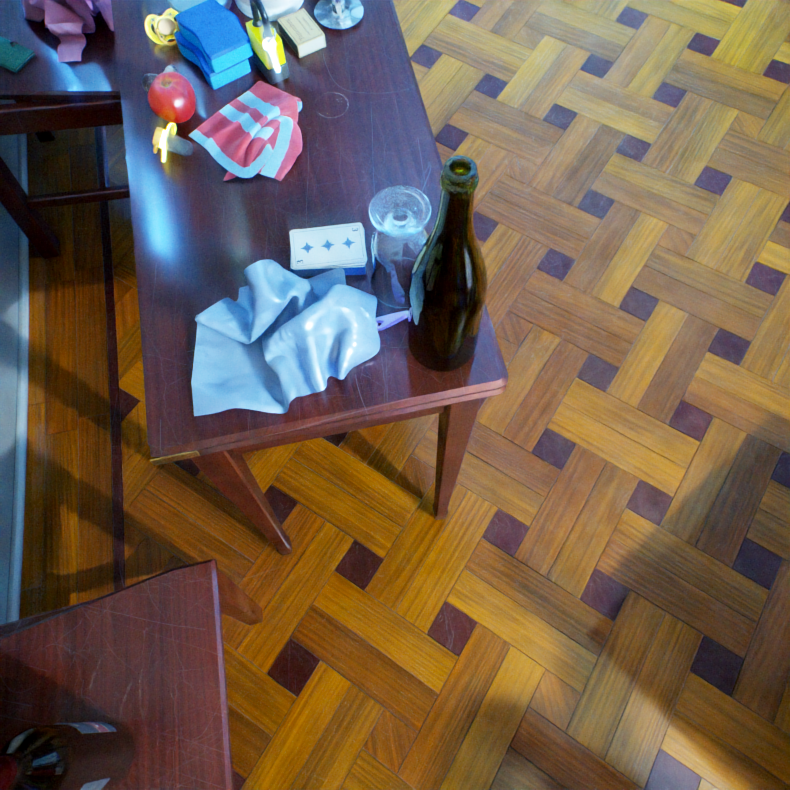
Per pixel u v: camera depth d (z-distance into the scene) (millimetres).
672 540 1469
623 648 1377
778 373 1639
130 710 925
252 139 950
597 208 1856
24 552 1465
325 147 971
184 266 884
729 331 1689
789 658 1374
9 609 1399
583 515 1491
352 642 1381
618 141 1957
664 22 2155
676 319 1705
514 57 2103
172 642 959
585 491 1514
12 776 673
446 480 1214
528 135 1971
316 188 940
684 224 1830
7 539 1443
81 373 1645
